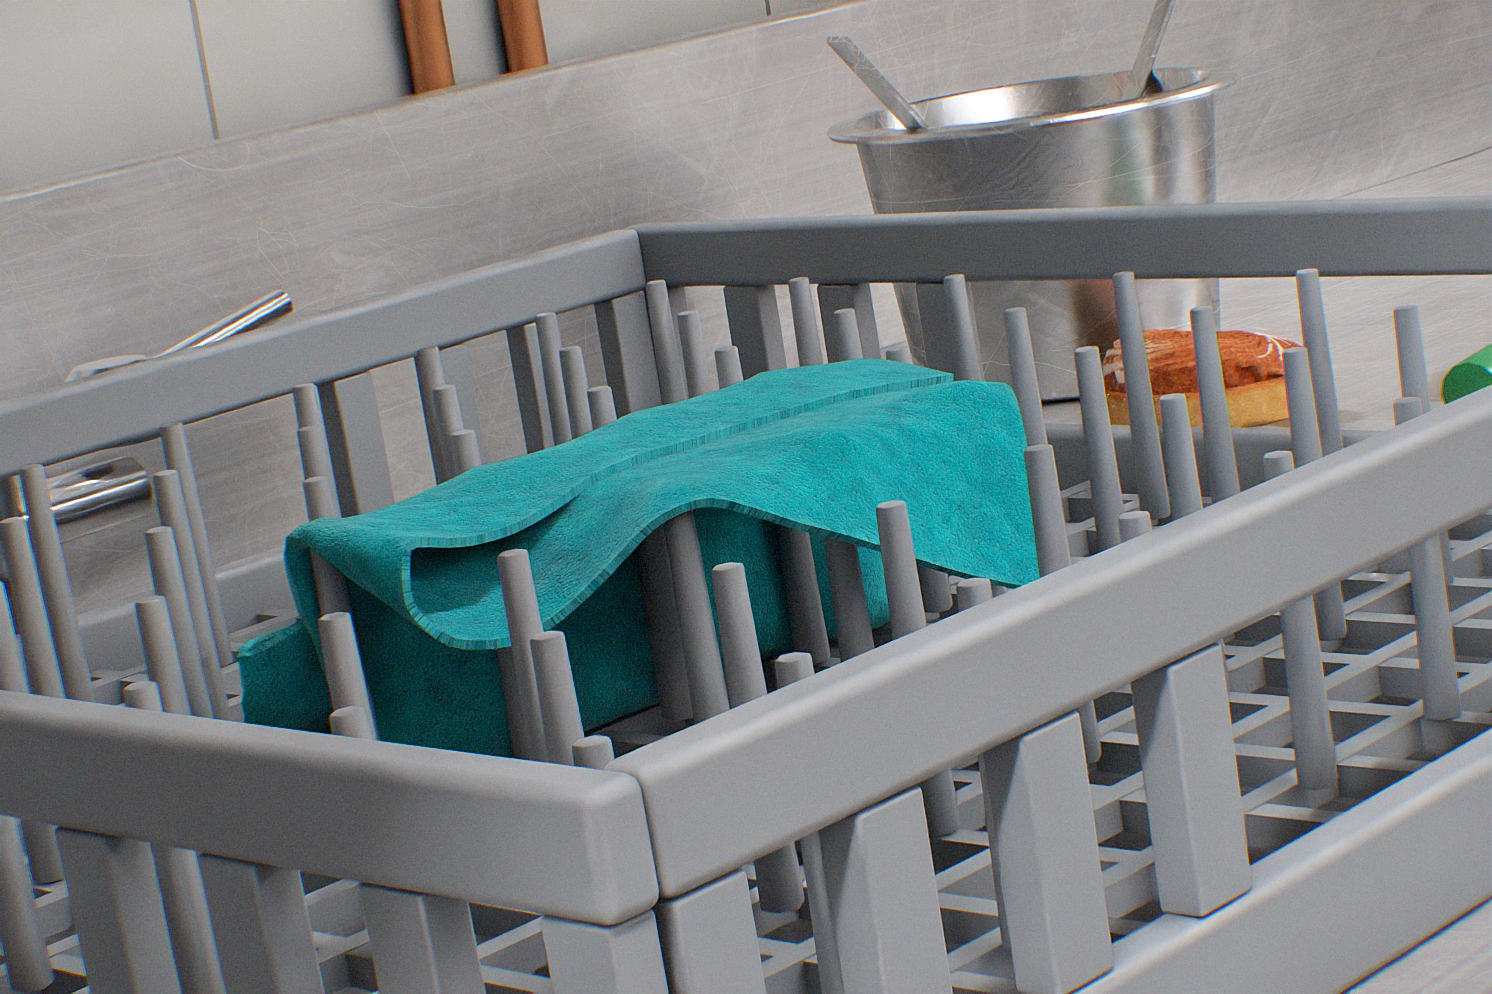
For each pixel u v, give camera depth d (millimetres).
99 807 583
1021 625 560
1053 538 750
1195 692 597
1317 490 621
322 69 1272
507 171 1289
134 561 1170
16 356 1131
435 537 744
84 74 1194
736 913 515
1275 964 616
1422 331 1296
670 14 1404
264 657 781
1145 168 1243
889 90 1228
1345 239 966
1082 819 575
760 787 517
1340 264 970
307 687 796
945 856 724
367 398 1081
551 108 1304
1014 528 809
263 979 564
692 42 1358
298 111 1265
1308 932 624
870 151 1274
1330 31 1679
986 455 814
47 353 1140
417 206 1257
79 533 1080
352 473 1078
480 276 1114
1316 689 711
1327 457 637
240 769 550
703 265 1149
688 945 508
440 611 759
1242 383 1166
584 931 501
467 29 1324
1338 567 626
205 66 1233
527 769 508
